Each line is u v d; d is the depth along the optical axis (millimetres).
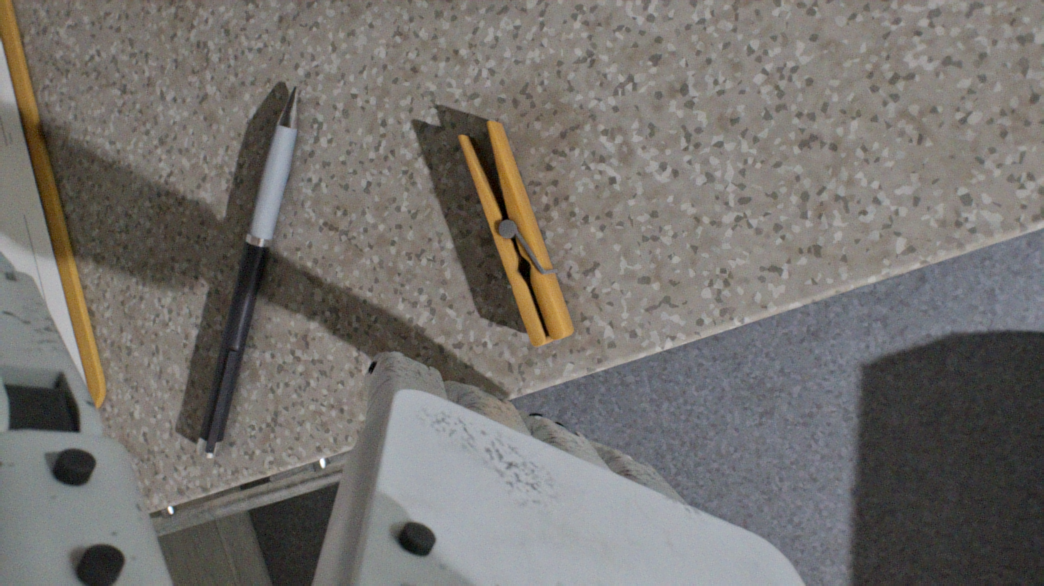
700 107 231
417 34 265
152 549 81
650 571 113
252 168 297
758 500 1123
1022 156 200
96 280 335
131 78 318
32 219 342
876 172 214
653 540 122
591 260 248
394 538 91
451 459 113
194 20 303
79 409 95
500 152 245
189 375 318
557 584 98
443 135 265
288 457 301
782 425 1102
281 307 297
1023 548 995
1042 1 196
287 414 300
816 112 219
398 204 273
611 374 1194
